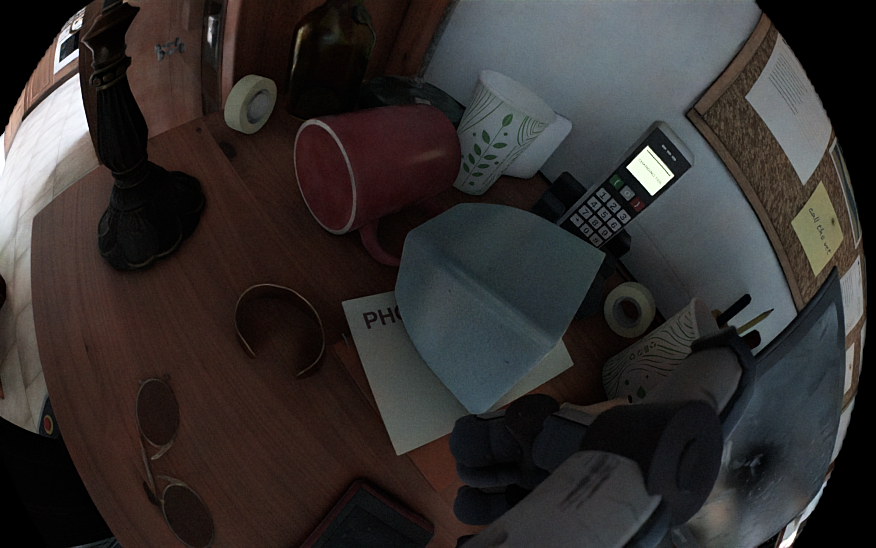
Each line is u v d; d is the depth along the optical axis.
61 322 0.107
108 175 0.162
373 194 0.176
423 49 0.373
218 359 0.152
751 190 0.189
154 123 0.739
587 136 0.325
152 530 0.089
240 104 0.196
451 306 0.137
